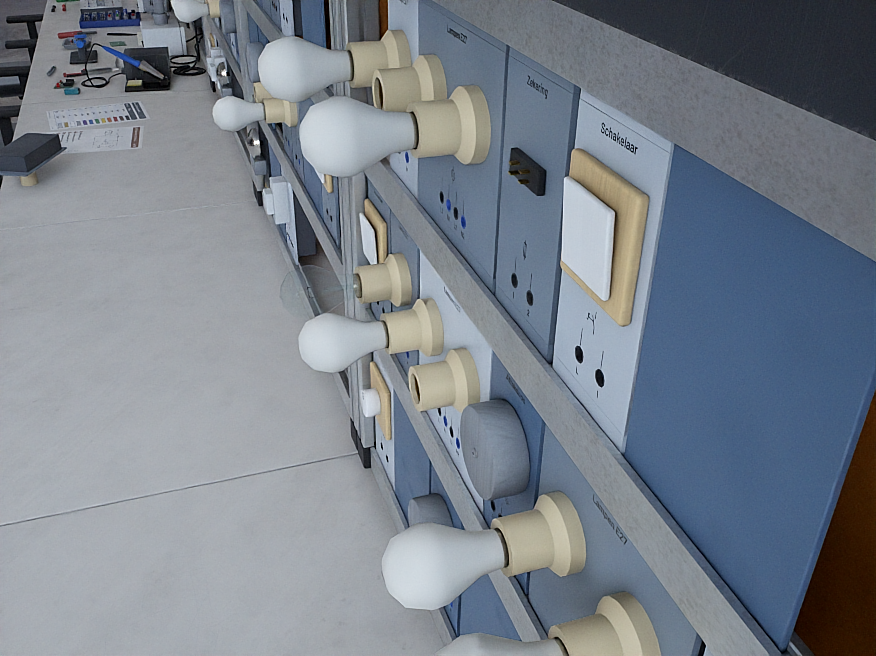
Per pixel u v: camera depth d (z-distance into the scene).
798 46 0.317
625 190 0.456
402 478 1.132
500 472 0.668
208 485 1.261
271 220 2.017
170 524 1.192
